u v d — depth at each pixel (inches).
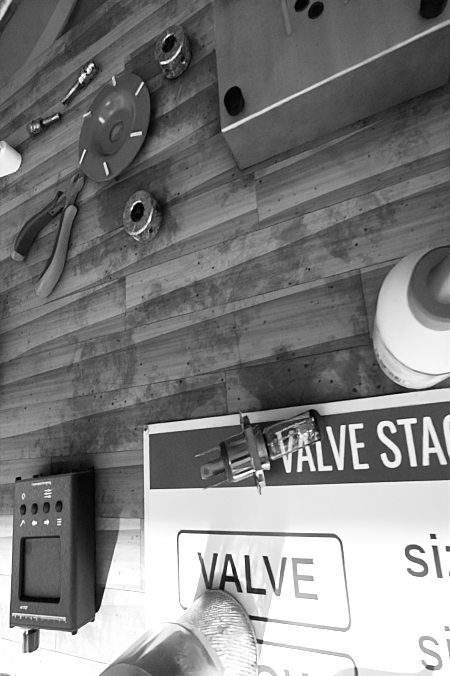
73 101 16.53
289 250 10.38
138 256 12.98
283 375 9.82
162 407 11.39
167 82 13.91
